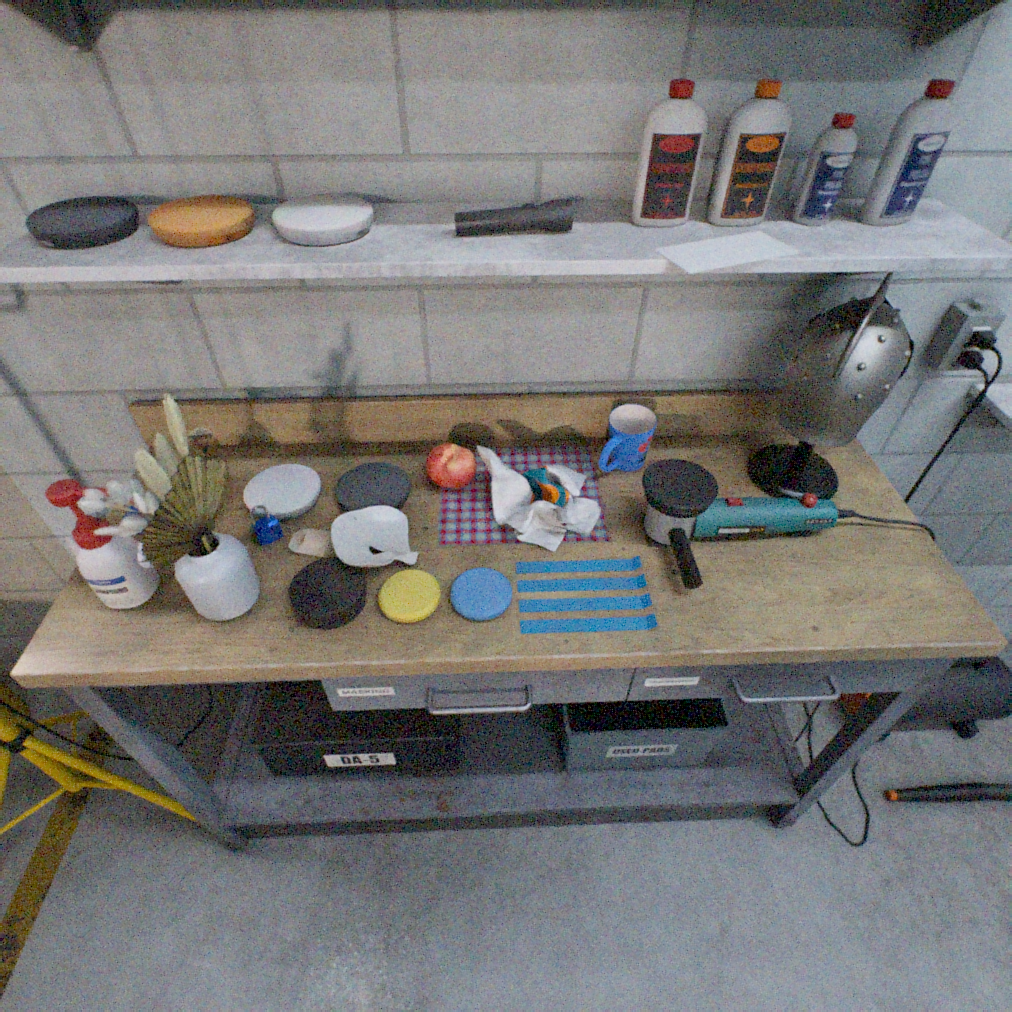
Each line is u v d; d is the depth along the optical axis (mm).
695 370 1198
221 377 1168
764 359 1186
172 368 1150
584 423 1243
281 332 1107
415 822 1573
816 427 1005
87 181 919
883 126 907
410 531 1075
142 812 1589
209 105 857
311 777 1457
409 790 1436
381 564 931
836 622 939
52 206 846
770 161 821
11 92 837
